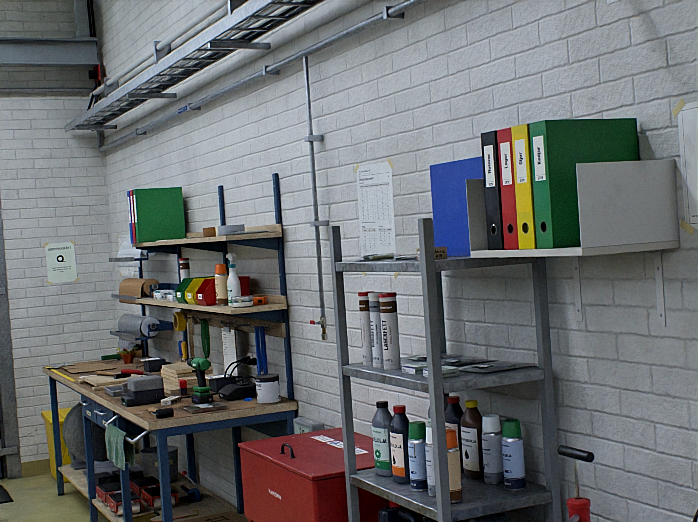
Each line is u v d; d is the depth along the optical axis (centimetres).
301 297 489.1
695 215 257.9
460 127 352.9
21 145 806.7
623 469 289.6
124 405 525.4
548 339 310.2
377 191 411.2
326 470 362.2
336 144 442.4
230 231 504.5
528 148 268.4
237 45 494.1
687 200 260.0
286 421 501.3
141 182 737.8
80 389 612.1
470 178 310.7
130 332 701.1
